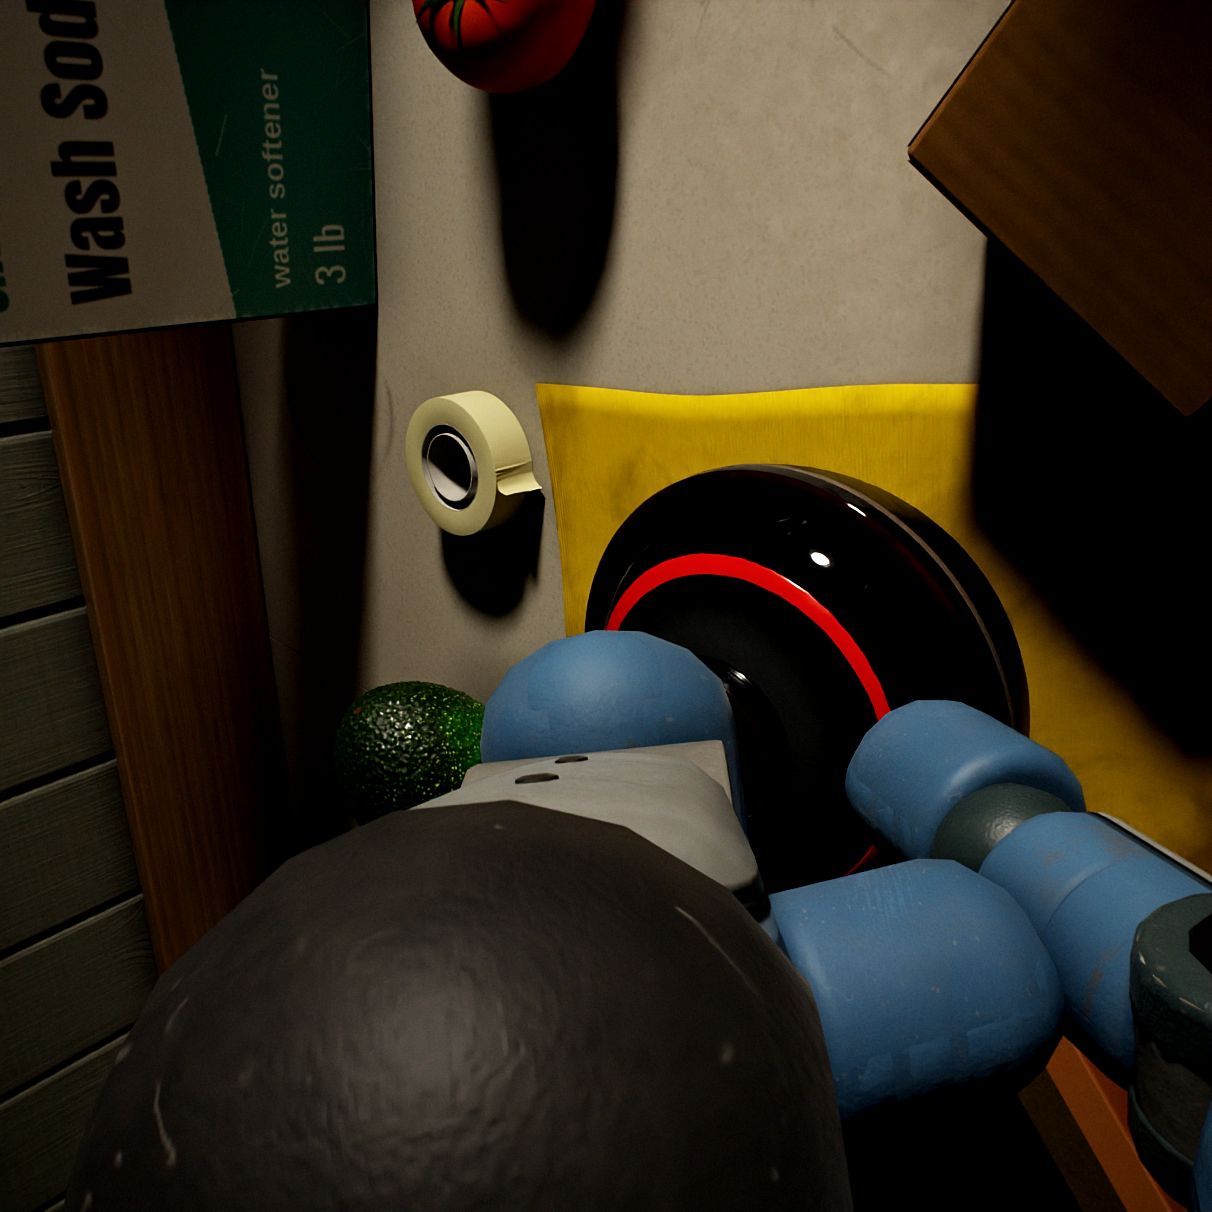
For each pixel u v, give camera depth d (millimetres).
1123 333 212
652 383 358
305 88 392
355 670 548
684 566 264
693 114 318
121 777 569
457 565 462
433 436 424
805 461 324
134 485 519
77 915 581
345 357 475
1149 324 209
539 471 409
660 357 353
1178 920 96
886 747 142
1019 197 218
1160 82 196
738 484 270
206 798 600
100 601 523
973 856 121
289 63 384
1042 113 211
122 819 585
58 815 557
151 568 538
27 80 326
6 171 330
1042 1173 340
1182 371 207
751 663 250
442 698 426
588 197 354
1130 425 258
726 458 344
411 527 478
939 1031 95
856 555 243
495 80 319
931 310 285
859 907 102
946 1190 370
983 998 96
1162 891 101
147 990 629
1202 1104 87
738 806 97
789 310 315
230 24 364
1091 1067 260
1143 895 101
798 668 243
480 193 388
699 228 328
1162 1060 90
